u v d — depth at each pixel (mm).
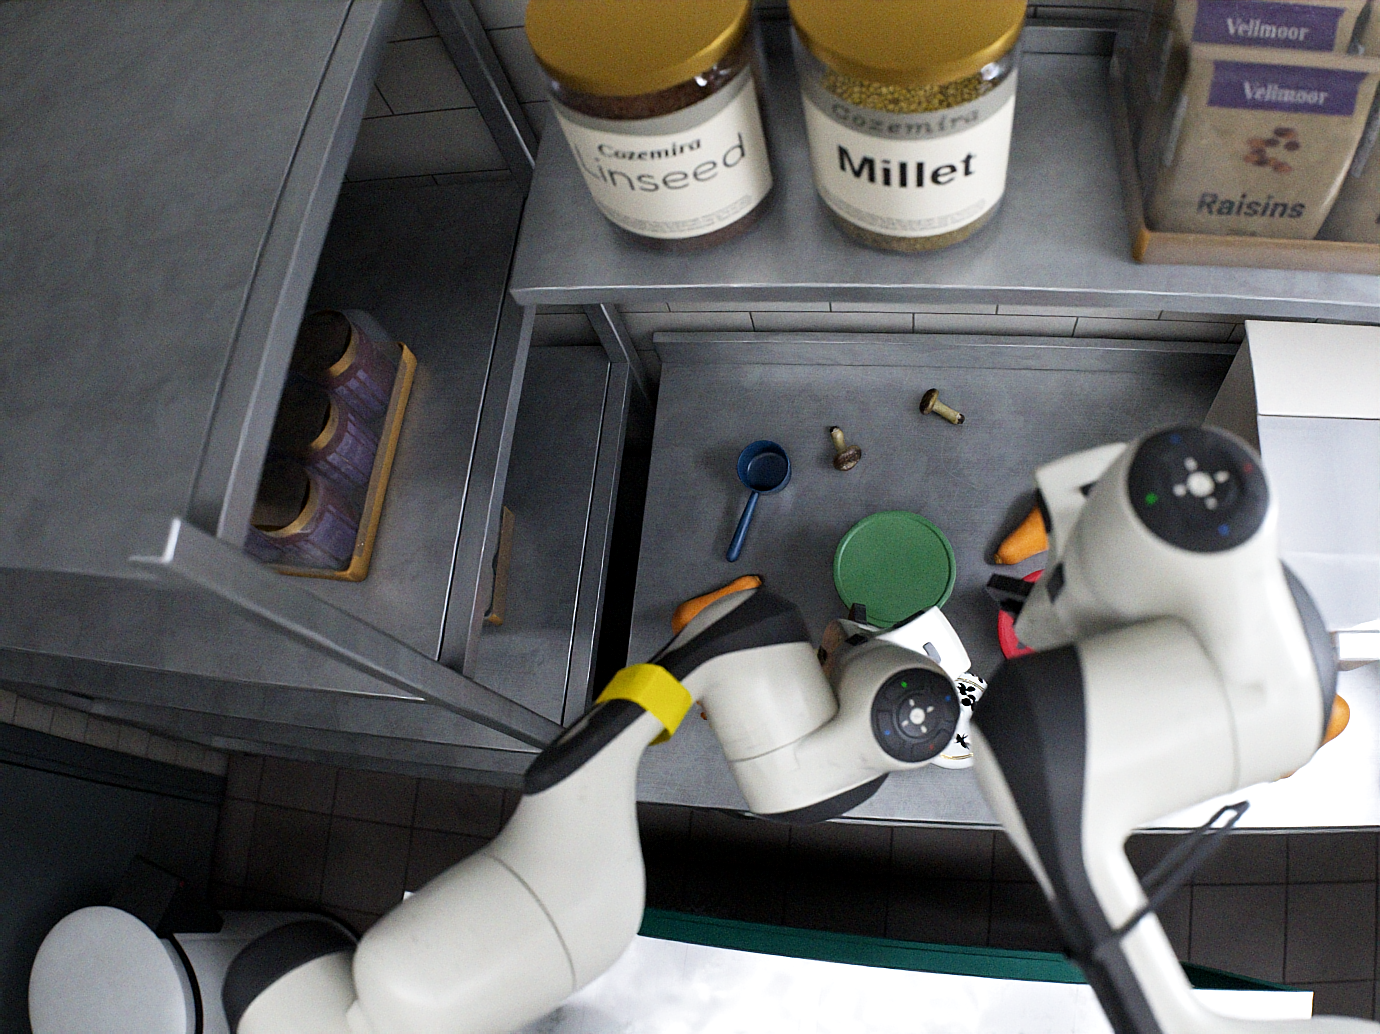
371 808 2172
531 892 594
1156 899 425
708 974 1148
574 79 608
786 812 752
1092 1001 1062
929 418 1303
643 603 1282
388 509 932
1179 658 448
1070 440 1261
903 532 1145
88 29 734
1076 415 1271
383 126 991
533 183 832
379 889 2106
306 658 894
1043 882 464
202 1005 1444
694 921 1791
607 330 1281
